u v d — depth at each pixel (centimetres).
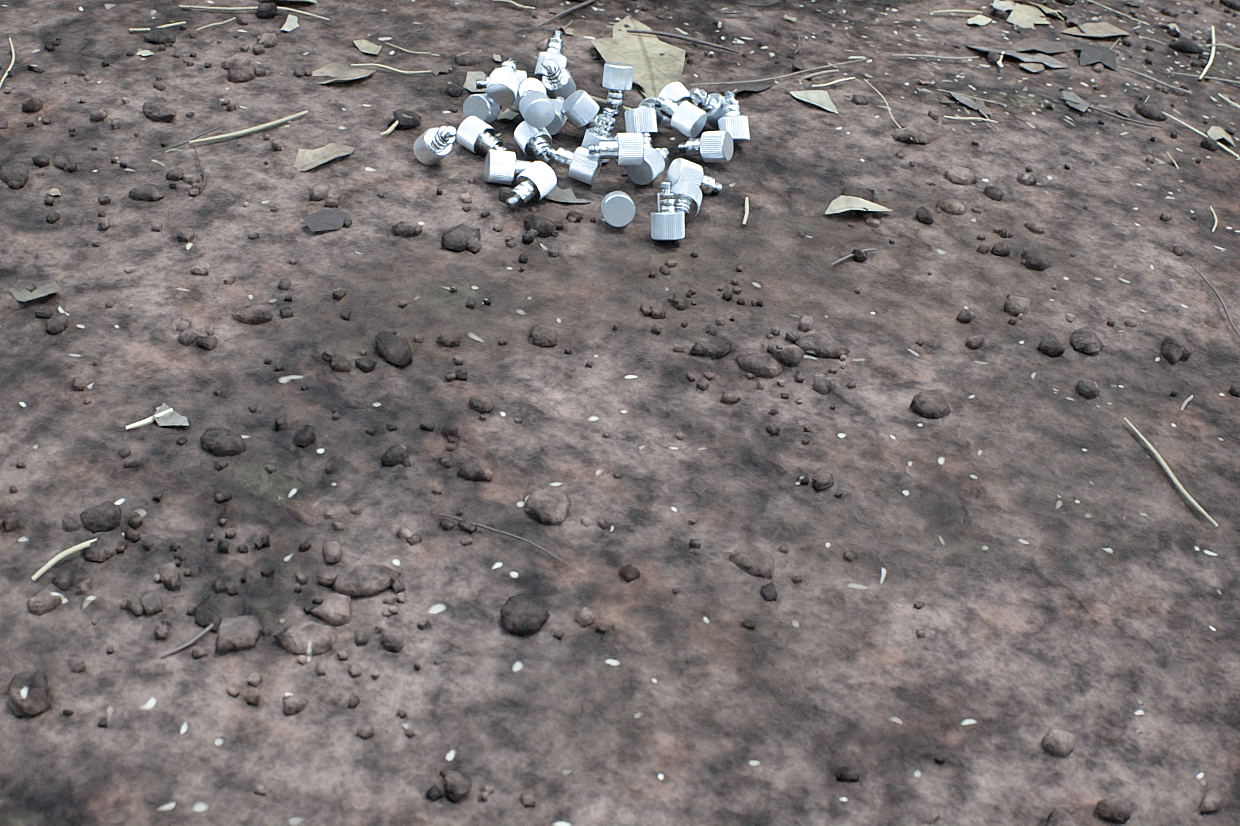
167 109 55.1
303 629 36.2
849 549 41.2
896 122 61.4
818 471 43.4
